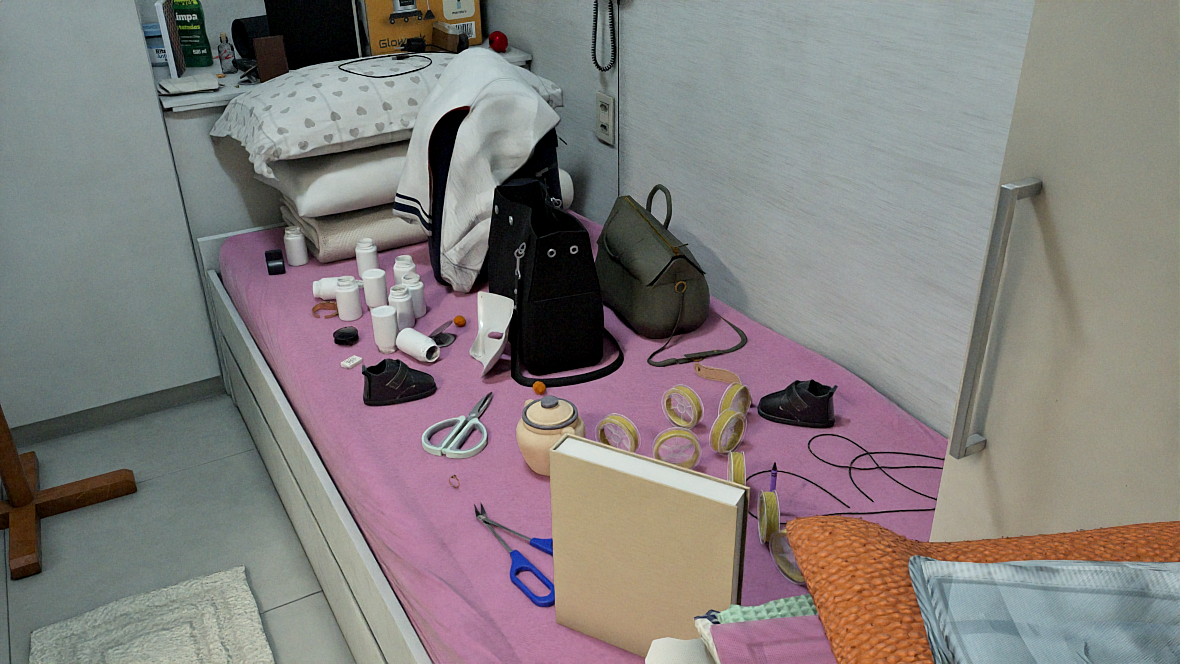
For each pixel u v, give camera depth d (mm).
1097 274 726
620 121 2394
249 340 2123
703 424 1640
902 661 506
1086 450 772
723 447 1566
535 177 2075
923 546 633
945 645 516
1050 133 731
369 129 2146
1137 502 745
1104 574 550
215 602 1973
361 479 1523
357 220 2248
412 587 1334
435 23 2699
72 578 2058
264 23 2679
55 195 2268
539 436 1473
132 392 2546
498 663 1170
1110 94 684
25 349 2372
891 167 1647
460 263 2054
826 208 1814
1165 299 685
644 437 1607
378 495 1476
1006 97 1419
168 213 2409
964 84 1477
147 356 2527
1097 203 712
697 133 2119
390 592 1421
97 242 2355
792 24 1774
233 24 2686
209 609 1956
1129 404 730
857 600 544
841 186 1765
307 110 2079
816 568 574
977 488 883
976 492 886
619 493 1088
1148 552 615
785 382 1758
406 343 1838
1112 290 719
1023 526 848
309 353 1870
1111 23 671
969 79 1467
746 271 2085
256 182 2505
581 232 1696
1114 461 753
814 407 1605
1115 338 726
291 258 2244
